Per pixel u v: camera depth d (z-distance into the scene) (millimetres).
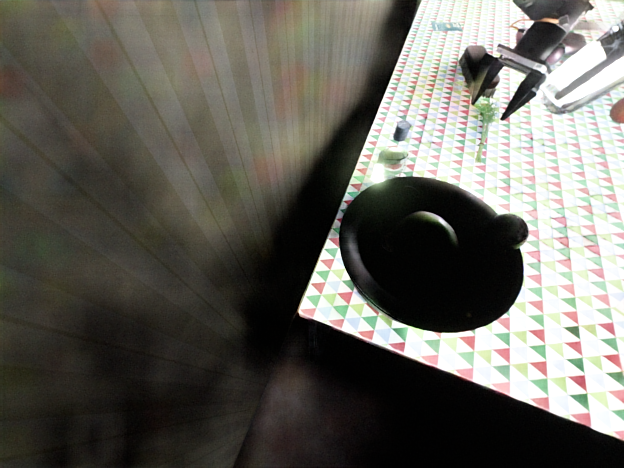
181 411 386
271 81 336
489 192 509
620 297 399
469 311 318
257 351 700
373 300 343
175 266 270
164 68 189
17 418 168
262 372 846
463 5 942
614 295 400
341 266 441
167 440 372
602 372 349
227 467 794
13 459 174
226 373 521
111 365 229
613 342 367
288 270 748
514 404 931
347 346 1048
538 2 459
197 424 460
